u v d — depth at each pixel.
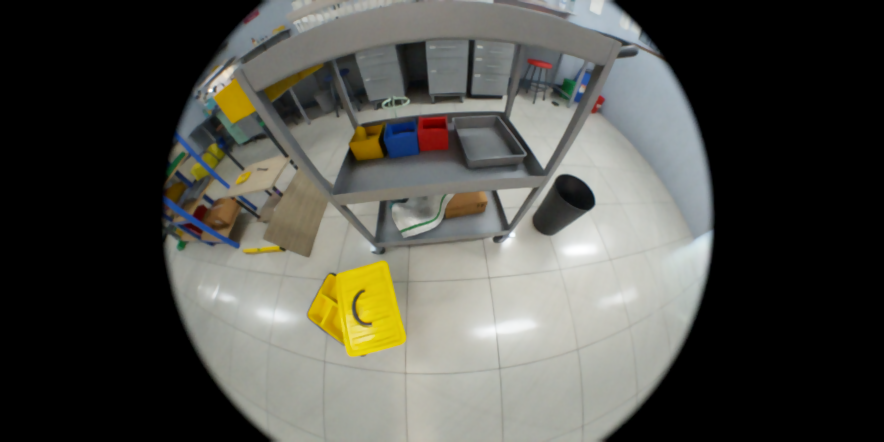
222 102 0.167
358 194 0.414
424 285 0.754
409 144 0.507
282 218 0.731
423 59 1.833
